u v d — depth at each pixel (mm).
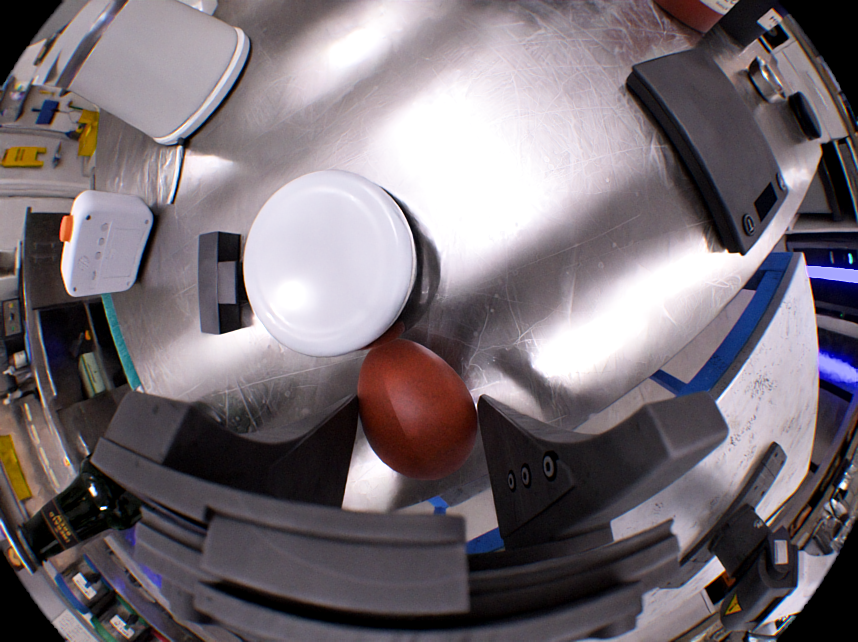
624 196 148
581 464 53
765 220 104
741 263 135
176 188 193
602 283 158
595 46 130
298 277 100
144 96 110
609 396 166
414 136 162
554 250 160
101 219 135
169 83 119
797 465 110
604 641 185
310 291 100
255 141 177
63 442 440
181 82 127
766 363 122
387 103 161
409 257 95
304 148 173
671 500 149
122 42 52
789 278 110
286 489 63
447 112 157
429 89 156
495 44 143
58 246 658
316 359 191
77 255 124
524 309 168
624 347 161
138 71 86
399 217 94
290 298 102
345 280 98
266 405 204
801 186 93
